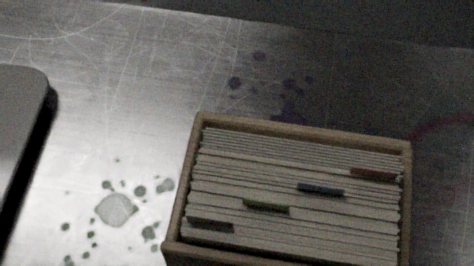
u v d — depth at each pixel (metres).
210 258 0.349
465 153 0.463
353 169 0.360
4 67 0.482
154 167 0.459
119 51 0.513
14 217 0.440
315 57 0.508
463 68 0.502
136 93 0.492
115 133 0.474
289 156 0.371
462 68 0.502
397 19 1.663
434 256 0.423
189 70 0.503
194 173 0.367
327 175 0.366
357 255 0.341
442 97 0.488
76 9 0.536
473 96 0.488
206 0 1.702
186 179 0.383
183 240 0.355
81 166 0.460
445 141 0.468
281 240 0.345
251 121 0.410
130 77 0.500
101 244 0.430
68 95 0.492
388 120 0.478
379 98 0.488
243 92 0.492
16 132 0.452
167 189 0.450
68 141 0.471
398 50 0.511
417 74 0.499
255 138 0.378
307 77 0.498
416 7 1.684
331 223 0.349
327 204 0.357
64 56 0.511
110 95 0.491
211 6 1.691
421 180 0.452
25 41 0.519
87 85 0.496
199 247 0.351
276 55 0.510
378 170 0.356
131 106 0.486
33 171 0.458
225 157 0.373
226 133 0.379
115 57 0.510
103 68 0.505
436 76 0.498
